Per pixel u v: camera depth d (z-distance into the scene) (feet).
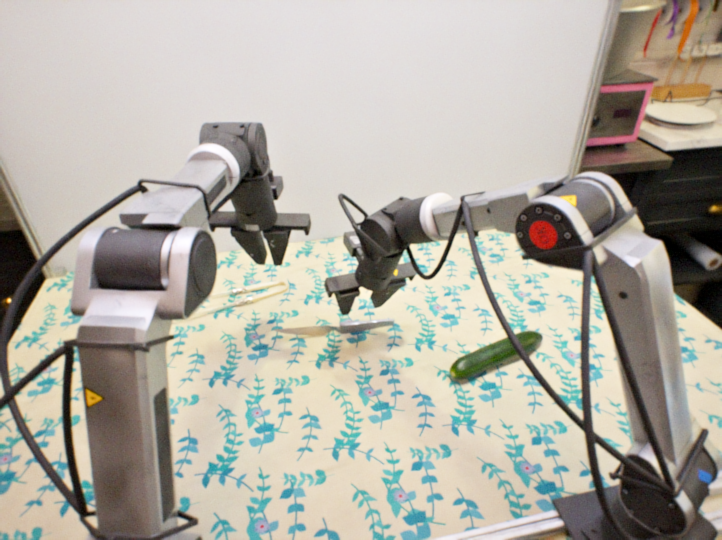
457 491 2.062
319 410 2.443
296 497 2.061
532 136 3.746
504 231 1.558
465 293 3.221
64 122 3.005
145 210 1.297
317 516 1.989
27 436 1.326
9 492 2.118
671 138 4.634
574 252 1.303
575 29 3.347
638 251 1.314
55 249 1.403
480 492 2.056
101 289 1.251
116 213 3.400
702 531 1.538
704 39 5.725
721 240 6.253
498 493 2.050
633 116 4.352
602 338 2.822
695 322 2.915
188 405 2.494
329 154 3.484
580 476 2.104
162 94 3.032
